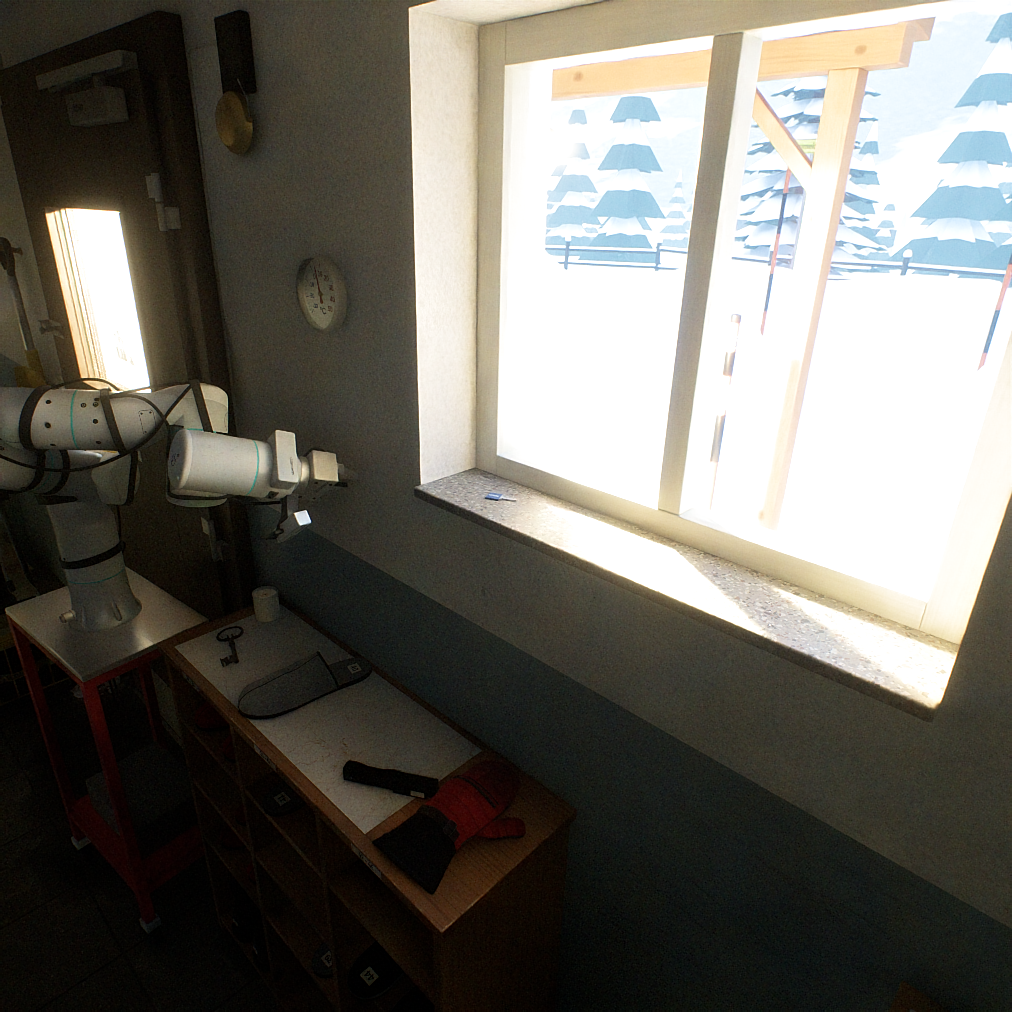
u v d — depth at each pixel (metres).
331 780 1.184
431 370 1.144
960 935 0.749
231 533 1.726
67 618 1.635
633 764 1.026
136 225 1.571
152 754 2.034
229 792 1.636
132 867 1.718
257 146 1.267
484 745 1.270
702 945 1.029
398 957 1.102
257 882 1.525
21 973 1.769
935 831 0.737
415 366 1.125
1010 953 0.717
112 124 1.514
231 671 1.450
